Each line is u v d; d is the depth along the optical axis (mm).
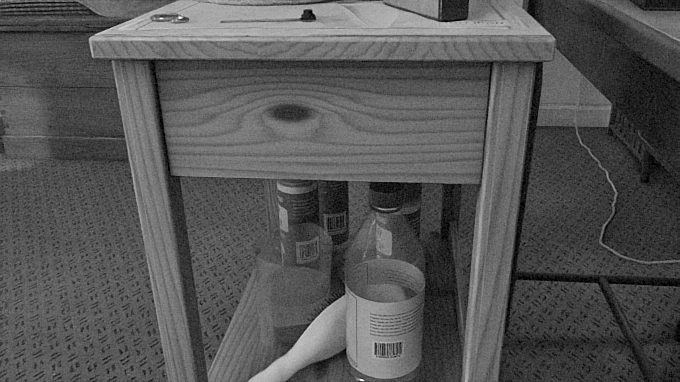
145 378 1147
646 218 1685
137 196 503
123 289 1419
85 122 2117
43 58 2034
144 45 437
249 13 513
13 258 1557
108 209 1803
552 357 1177
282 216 827
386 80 446
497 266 493
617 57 580
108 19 1934
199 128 479
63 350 1225
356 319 604
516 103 435
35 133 2157
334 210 904
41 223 1730
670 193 1826
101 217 1757
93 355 1210
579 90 2305
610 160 2068
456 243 890
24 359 1203
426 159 469
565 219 1689
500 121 442
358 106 457
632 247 1546
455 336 752
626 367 1148
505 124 443
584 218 1692
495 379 542
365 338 605
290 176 488
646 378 929
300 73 451
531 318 1290
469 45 411
